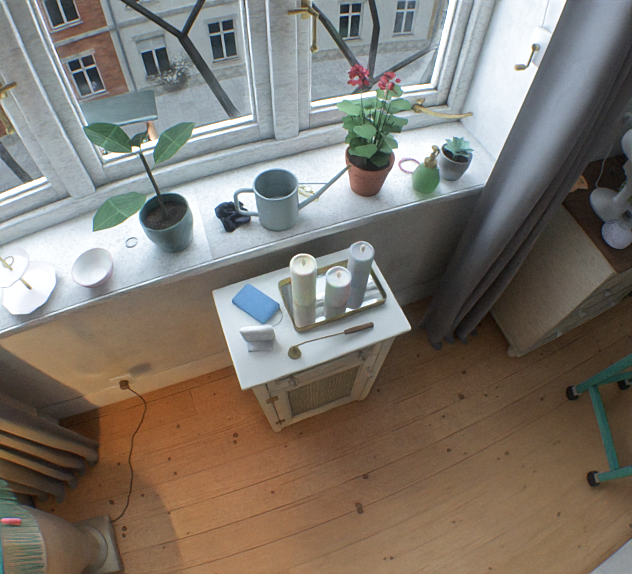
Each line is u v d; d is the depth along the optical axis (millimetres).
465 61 1112
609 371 1357
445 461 1505
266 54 913
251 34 852
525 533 1341
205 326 1369
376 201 1104
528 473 1472
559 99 748
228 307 993
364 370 1219
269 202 937
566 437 1549
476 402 1638
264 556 1297
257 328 876
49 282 913
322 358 932
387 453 1521
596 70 628
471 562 1290
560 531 1335
